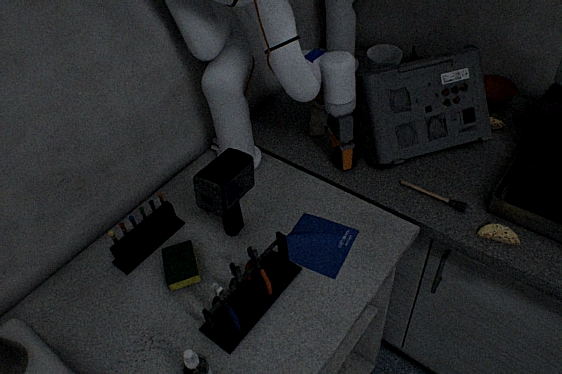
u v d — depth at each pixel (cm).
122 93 100.6
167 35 103.9
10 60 79.1
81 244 109.1
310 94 97.8
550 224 98.0
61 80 88.0
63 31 84.4
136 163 112.5
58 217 100.6
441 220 107.0
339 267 100.1
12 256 95.4
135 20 95.6
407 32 149.5
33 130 87.7
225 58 105.2
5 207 89.6
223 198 93.2
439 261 118.1
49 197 96.7
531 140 111.7
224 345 88.9
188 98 117.7
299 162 124.6
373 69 122.9
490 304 115.9
